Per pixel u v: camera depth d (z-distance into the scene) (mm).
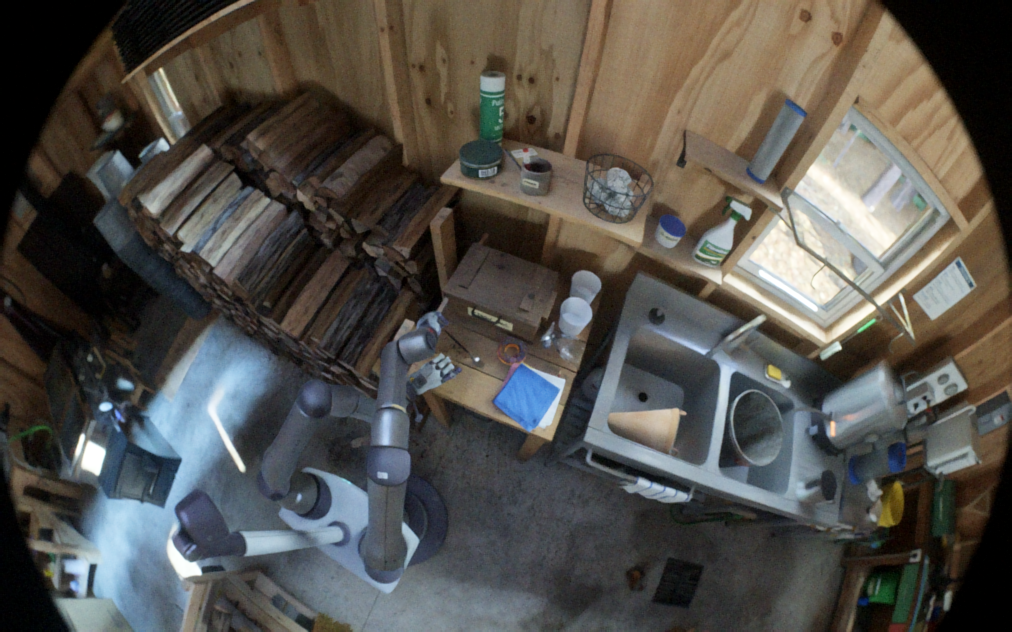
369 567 723
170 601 1156
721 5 376
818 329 975
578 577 1588
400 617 1438
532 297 1124
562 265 1477
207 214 870
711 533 1680
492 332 1259
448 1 605
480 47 731
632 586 1558
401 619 1433
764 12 328
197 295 1965
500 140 840
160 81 995
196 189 811
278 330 1195
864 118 357
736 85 540
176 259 1212
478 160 765
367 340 1169
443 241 1103
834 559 1494
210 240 841
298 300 1047
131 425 1369
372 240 1137
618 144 876
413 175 1156
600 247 1289
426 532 1624
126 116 1145
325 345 1073
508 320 1126
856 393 817
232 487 1633
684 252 991
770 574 1521
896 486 916
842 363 1062
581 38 620
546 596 1538
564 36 630
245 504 1602
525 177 765
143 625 956
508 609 1500
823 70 352
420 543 1595
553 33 632
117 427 1134
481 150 788
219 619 830
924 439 721
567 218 795
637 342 1309
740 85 533
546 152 900
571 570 1605
